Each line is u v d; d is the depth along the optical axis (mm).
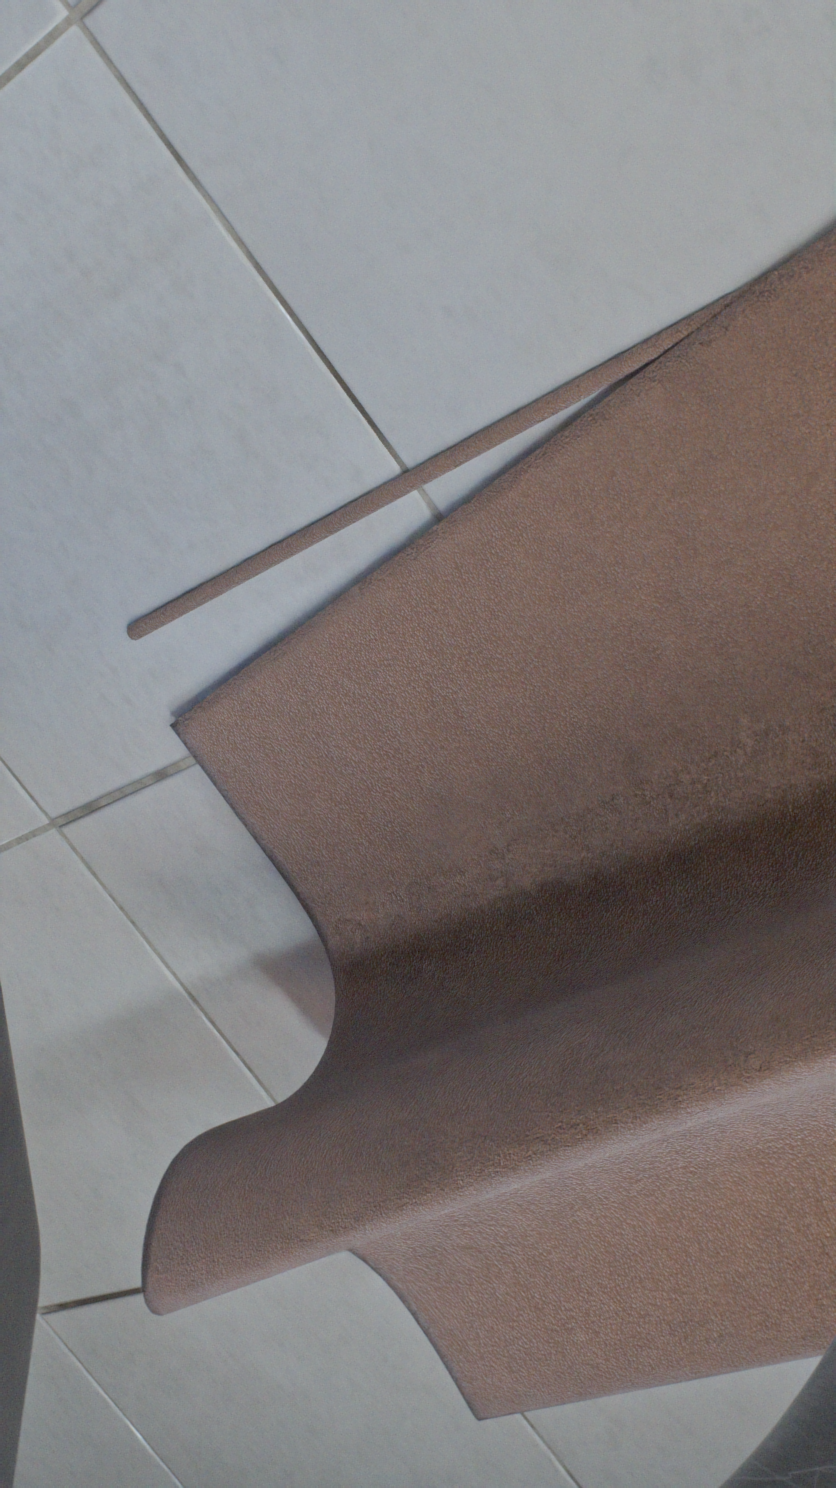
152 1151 1010
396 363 698
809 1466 91
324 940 832
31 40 700
